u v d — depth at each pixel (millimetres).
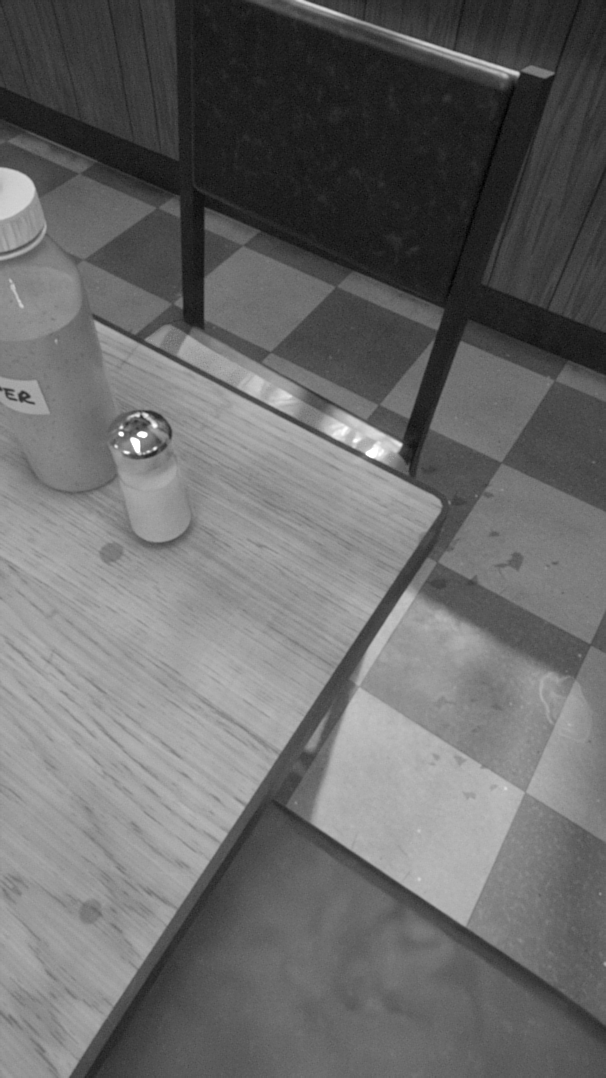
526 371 1577
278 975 515
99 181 1975
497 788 1048
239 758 326
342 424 834
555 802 1039
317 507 412
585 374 1576
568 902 964
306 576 384
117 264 1760
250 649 358
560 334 1566
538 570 1272
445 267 670
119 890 293
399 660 1161
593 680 1152
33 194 286
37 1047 264
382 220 680
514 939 937
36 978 275
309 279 1749
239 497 414
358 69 609
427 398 785
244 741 330
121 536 396
